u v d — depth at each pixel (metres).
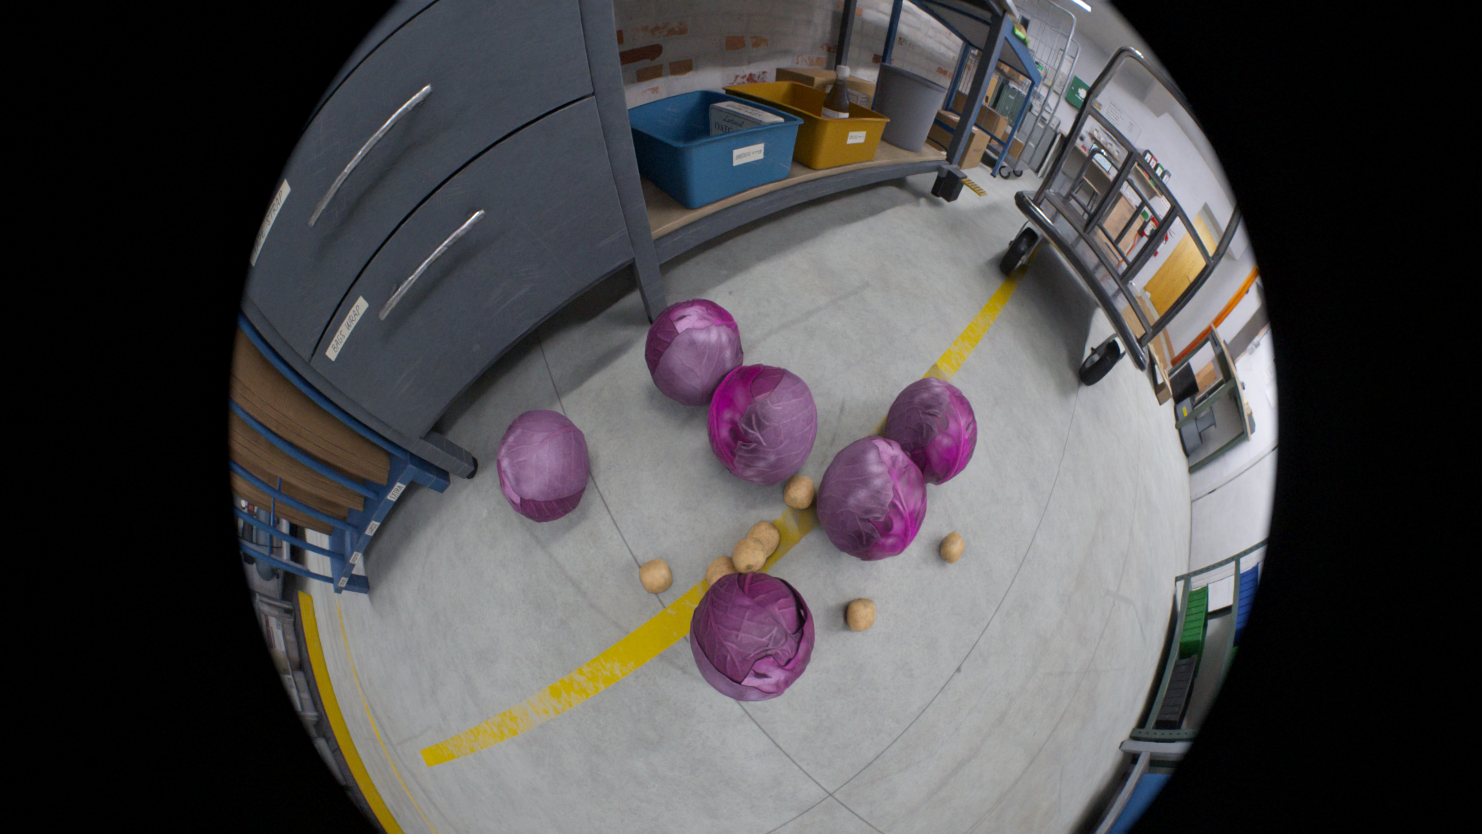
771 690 0.275
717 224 0.508
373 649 0.229
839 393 0.564
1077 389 0.627
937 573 0.446
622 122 0.256
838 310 0.640
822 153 0.529
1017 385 0.604
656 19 0.418
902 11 0.576
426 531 0.407
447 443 0.394
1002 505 0.491
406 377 0.233
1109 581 0.398
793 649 0.286
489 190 0.195
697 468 0.503
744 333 0.605
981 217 0.939
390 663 0.241
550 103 0.170
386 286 0.147
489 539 0.427
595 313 0.618
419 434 0.295
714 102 0.542
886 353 0.605
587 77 0.172
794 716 0.360
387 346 0.185
